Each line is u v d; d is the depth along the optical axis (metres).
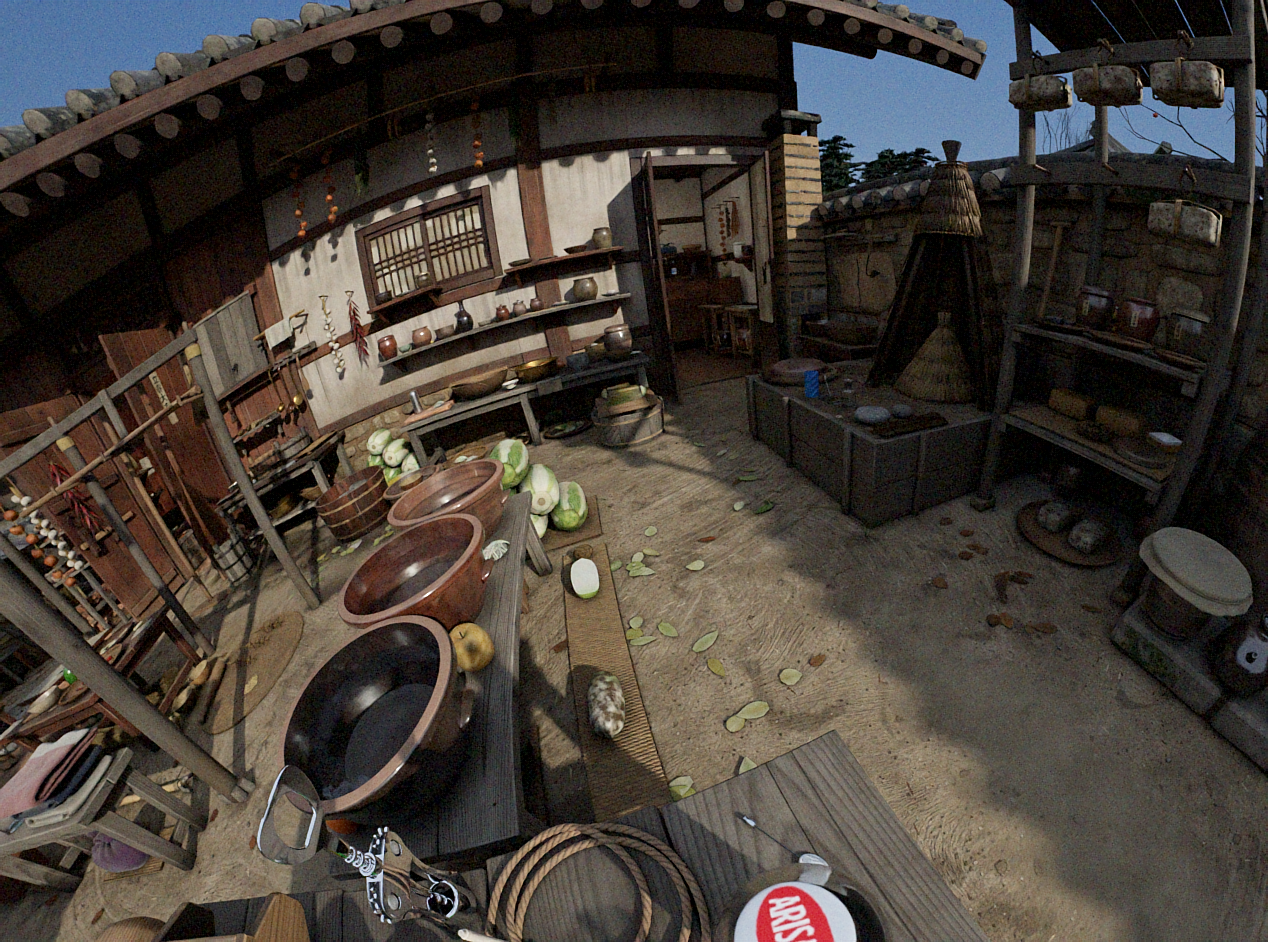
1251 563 0.851
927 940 0.210
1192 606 0.856
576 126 2.017
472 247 2.208
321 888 0.434
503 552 1.055
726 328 5.360
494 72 1.442
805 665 1.143
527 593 1.398
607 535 1.715
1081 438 1.280
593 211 2.466
